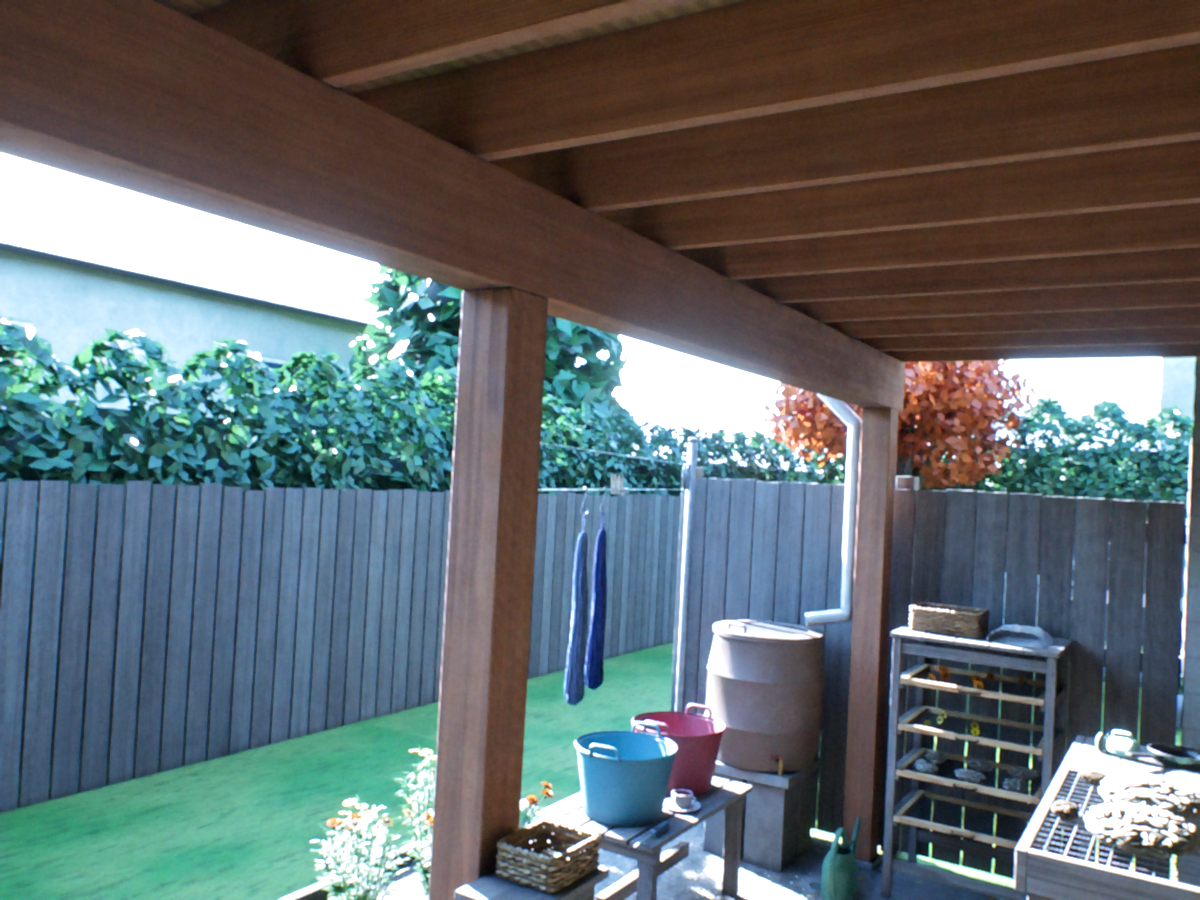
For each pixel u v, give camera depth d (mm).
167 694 5424
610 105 1778
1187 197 1984
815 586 4958
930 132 1867
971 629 4163
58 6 1236
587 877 2058
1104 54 1363
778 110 1629
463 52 1467
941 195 2248
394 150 1750
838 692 4869
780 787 4409
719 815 4589
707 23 1679
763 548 5120
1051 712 3890
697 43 1687
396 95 2074
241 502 5799
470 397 2102
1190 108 1636
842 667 4864
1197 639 4044
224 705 5744
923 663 4596
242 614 5831
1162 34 1306
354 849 2687
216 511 5654
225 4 1747
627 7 1299
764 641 4452
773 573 5083
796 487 5038
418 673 7168
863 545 4595
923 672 4461
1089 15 1355
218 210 1551
